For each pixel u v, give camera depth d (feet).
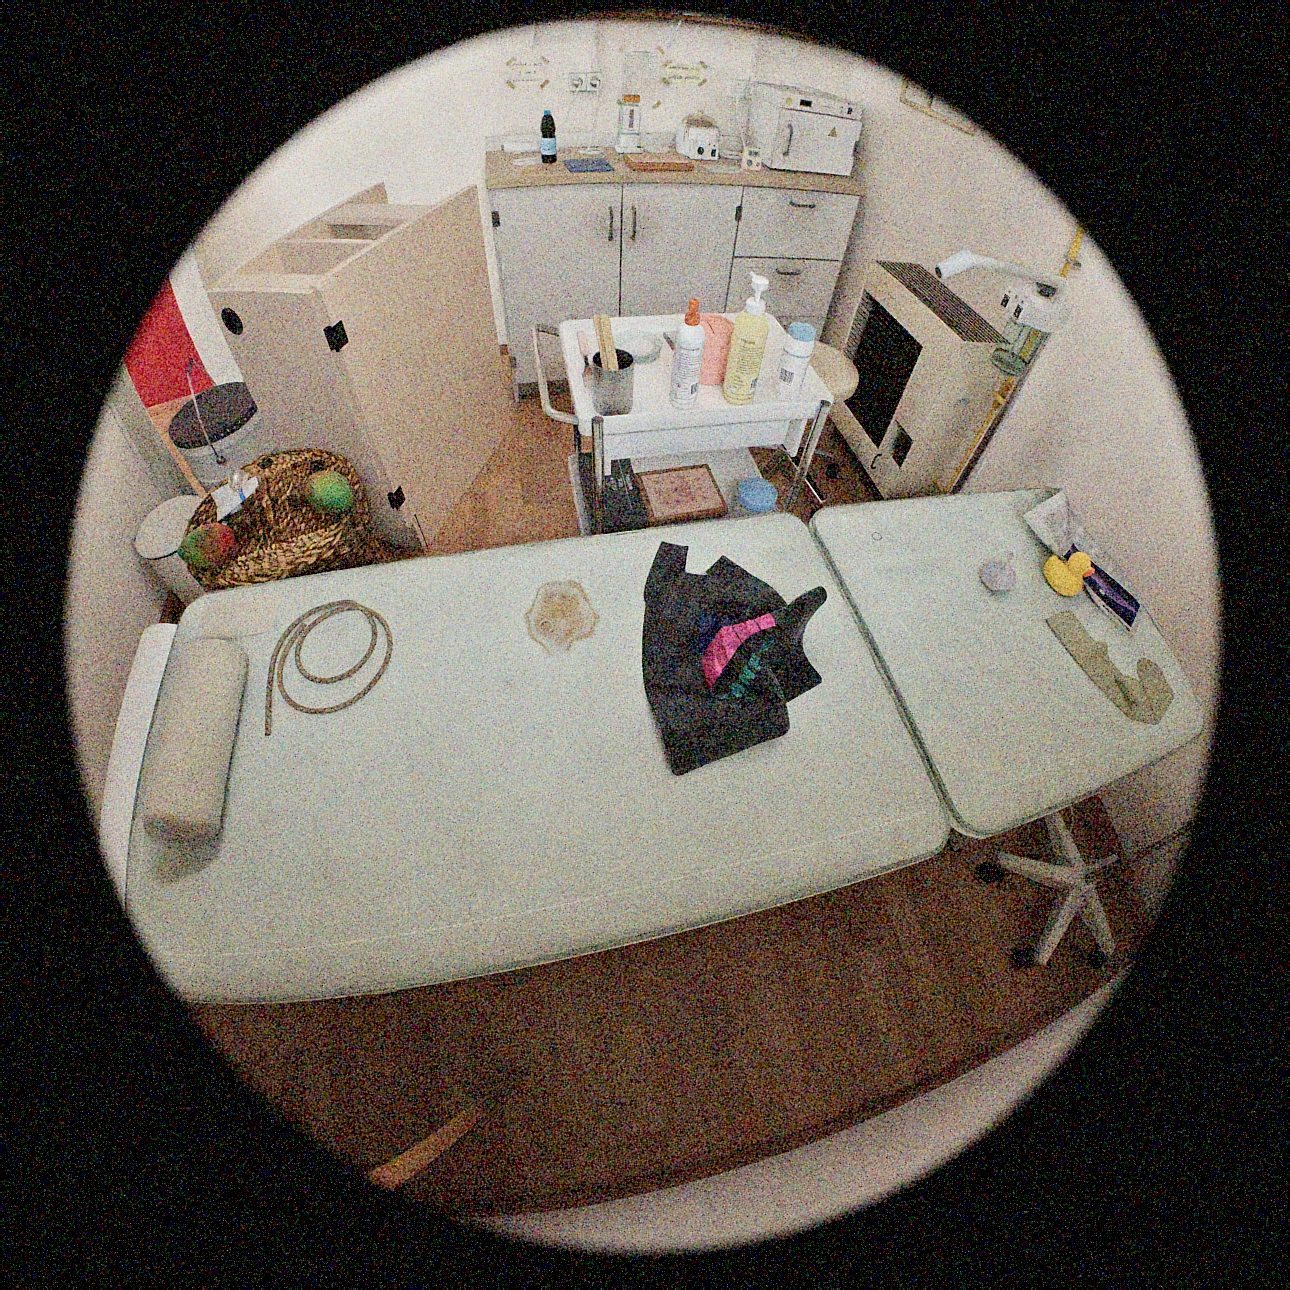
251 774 2.074
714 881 1.985
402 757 2.180
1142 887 3.827
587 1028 3.431
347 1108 2.990
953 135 4.515
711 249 6.184
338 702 2.292
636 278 6.302
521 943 1.847
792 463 6.266
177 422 4.896
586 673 2.446
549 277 6.065
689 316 2.586
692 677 2.457
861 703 2.440
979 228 4.659
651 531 3.026
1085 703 2.504
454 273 4.839
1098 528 4.114
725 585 2.566
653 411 2.949
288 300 3.384
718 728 2.169
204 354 6.439
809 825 2.110
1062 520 3.020
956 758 2.325
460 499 6.216
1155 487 3.493
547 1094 3.186
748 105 5.967
